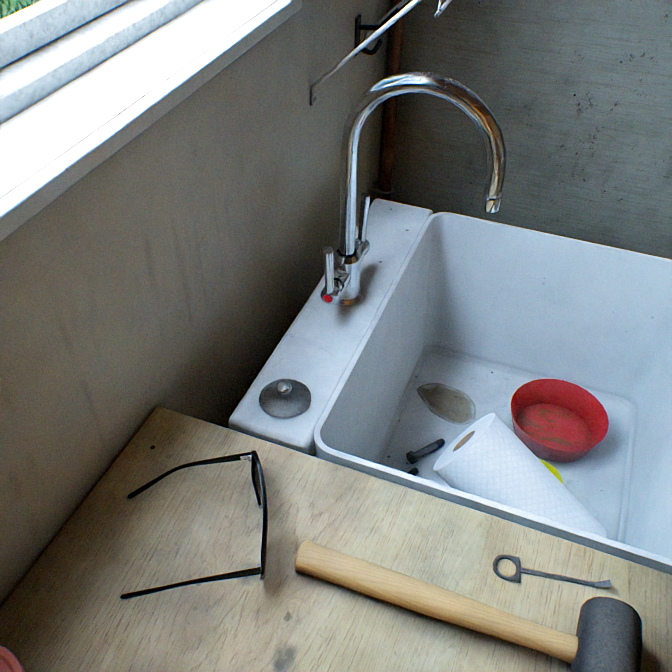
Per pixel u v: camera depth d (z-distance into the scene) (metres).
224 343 1.033
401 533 0.750
